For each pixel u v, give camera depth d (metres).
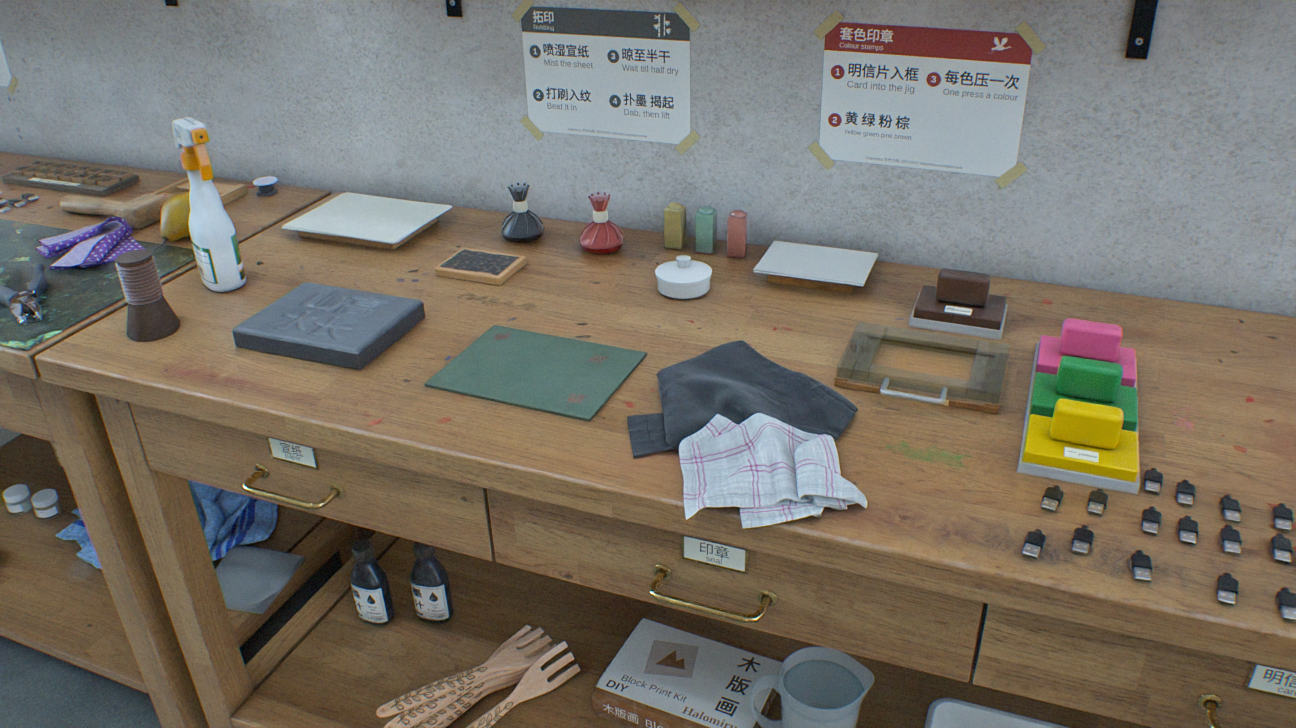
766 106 1.346
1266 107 1.123
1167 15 1.119
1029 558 0.842
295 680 1.580
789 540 0.893
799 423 1.026
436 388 1.108
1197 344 1.154
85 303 1.321
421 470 1.029
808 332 1.203
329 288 1.282
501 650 1.574
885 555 0.862
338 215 1.523
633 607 1.710
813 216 1.393
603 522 1.033
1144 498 0.907
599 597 1.733
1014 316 1.226
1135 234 1.243
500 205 1.578
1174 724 0.887
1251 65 1.110
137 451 1.283
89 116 1.828
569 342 1.187
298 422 1.067
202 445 1.228
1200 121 1.156
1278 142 1.134
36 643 1.659
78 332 1.252
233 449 1.208
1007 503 0.908
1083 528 0.861
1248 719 0.856
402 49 1.514
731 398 1.013
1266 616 0.772
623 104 1.421
